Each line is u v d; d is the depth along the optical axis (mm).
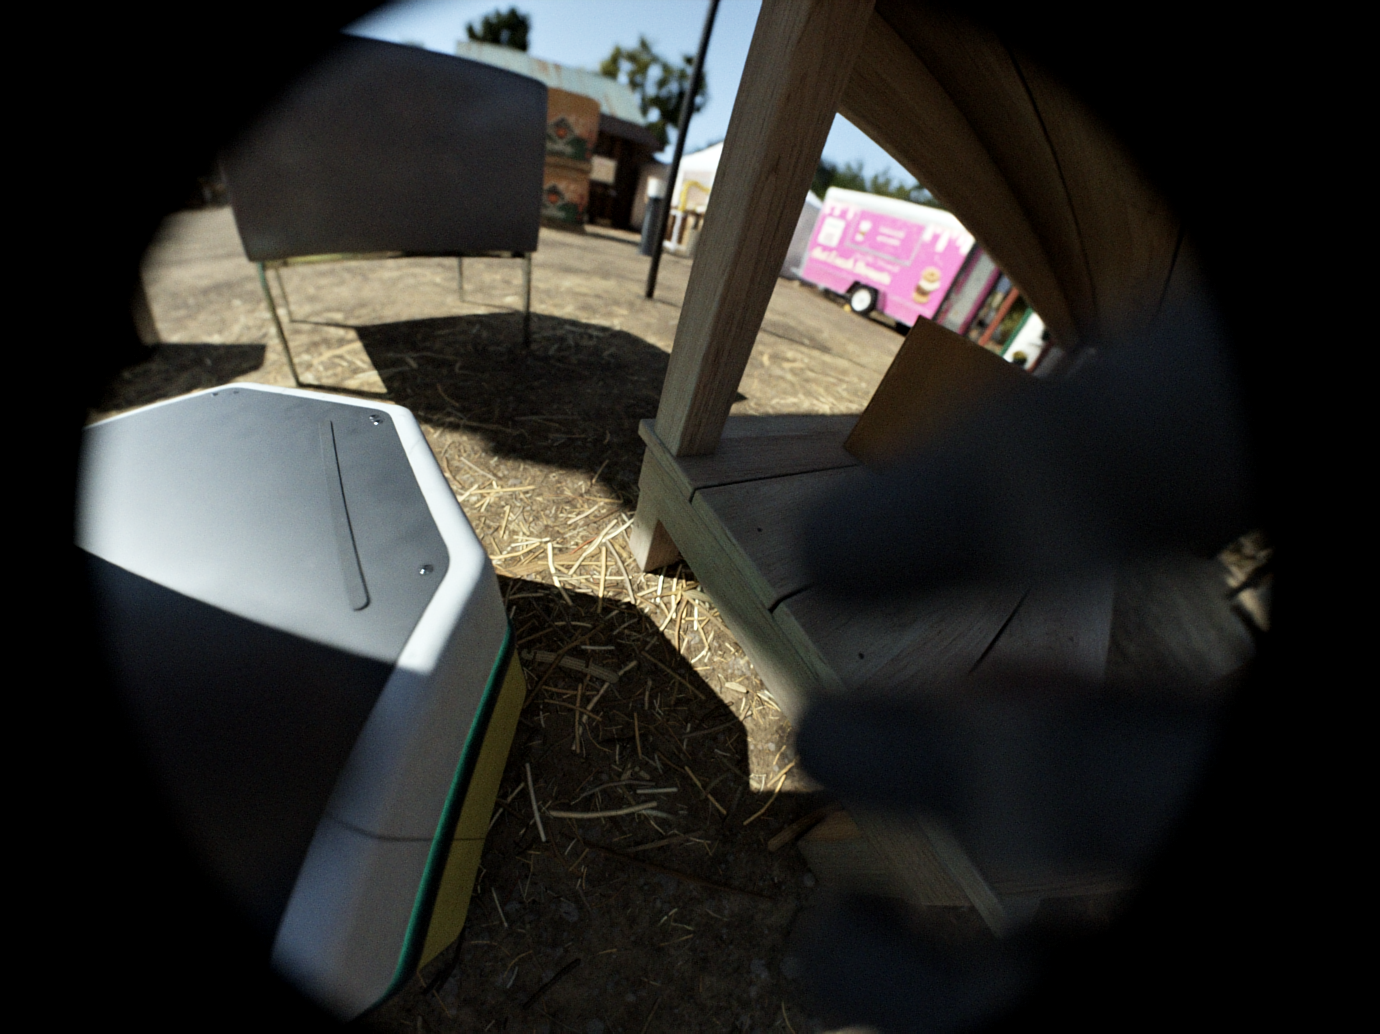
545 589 481
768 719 424
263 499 179
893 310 5974
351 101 393
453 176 611
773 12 151
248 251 436
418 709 138
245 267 1340
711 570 363
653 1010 202
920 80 210
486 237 759
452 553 195
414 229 636
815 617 278
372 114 432
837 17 141
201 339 725
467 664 181
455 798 175
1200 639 982
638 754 362
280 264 505
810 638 262
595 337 1289
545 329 1243
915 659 270
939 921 276
